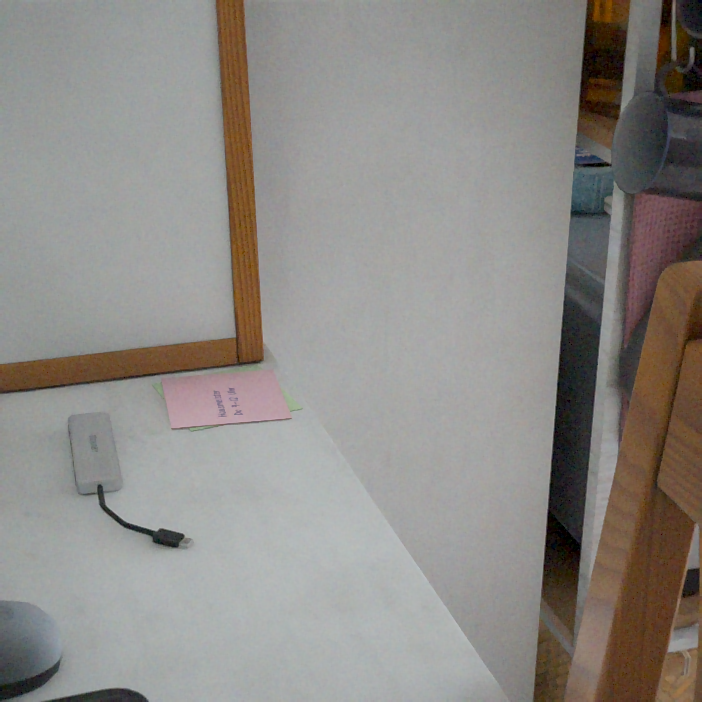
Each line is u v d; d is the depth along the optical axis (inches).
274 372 43.67
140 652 30.06
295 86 44.83
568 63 47.54
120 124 41.19
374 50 45.20
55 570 33.03
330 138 45.90
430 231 48.38
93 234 41.73
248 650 30.15
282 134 45.32
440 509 53.12
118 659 29.82
